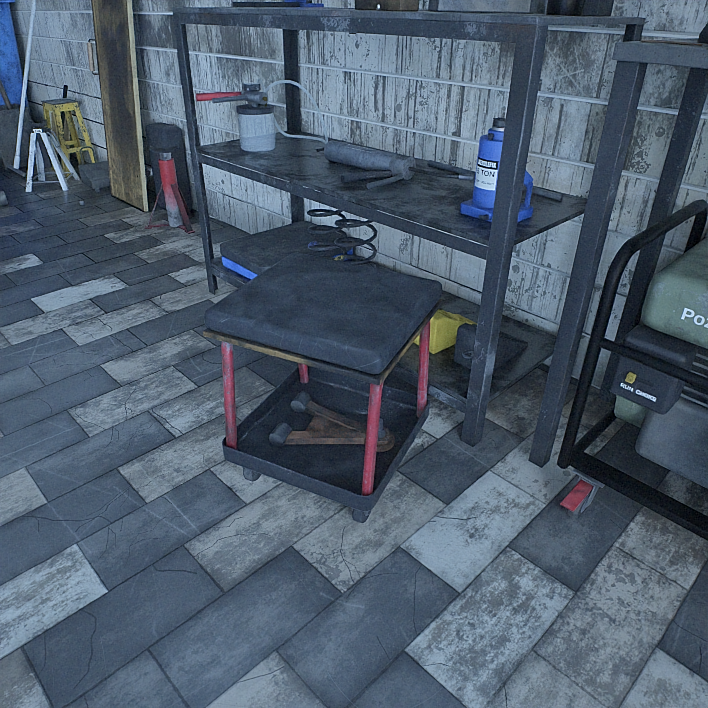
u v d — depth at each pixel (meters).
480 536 1.113
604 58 1.226
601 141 0.924
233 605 0.980
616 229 1.347
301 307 1.012
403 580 1.027
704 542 1.100
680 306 0.881
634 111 0.894
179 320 1.842
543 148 1.404
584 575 1.037
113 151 2.822
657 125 1.200
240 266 1.840
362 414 1.299
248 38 2.045
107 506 1.167
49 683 0.858
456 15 0.966
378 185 1.375
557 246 1.475
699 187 1.186
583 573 1.041
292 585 1.015
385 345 0.909
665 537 1.111
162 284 2.070
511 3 1.118
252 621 0.955
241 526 1.128
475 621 0.958
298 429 1.251
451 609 0.978
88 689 0.853
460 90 1.510
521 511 1.168
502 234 1.063
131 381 1.548
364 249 2.014
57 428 1.376
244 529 1.122
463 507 1.176
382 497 1.198
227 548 1.082
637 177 1.269
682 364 0.899
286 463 1.160
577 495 1.102
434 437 1.364
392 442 1.192
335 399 1.346
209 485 1.222
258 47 2.024
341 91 1.817
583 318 1.091
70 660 0.890
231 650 0.911
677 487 1.227
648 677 0.876
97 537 1.099
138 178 2.707
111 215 2.721
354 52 1.720
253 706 0.837
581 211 1.265
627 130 0.903
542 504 1.185
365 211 1.305
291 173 1.498
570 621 0.959
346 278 1.118
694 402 0.995
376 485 1.110
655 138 1.213
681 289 0.875
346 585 1.017
